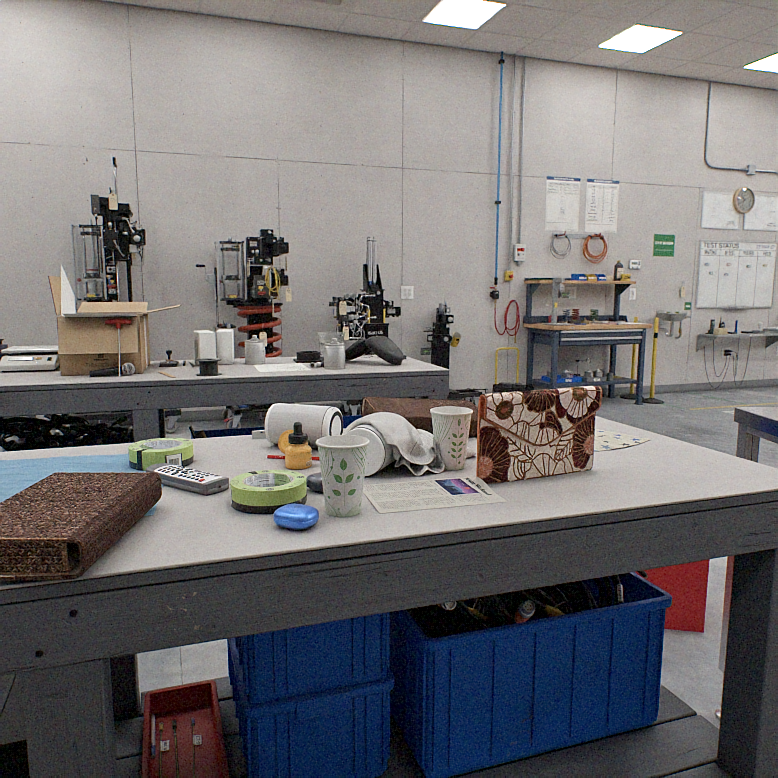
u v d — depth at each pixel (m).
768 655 1.174
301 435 1.228
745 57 6.652
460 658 1.212
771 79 7.344
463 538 0.931
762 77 7.275
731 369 8.098
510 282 6.945
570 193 7.025
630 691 1.359
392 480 1.158
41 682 0.776
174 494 1.077
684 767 1.280
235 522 0.948
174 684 2.030
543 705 1.291
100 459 1.294
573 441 1.199
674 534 1.060
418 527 0.929
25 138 5.337
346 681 1.195
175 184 5.750
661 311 7.626
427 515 0.978
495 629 1.220
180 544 0.865
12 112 5.283
